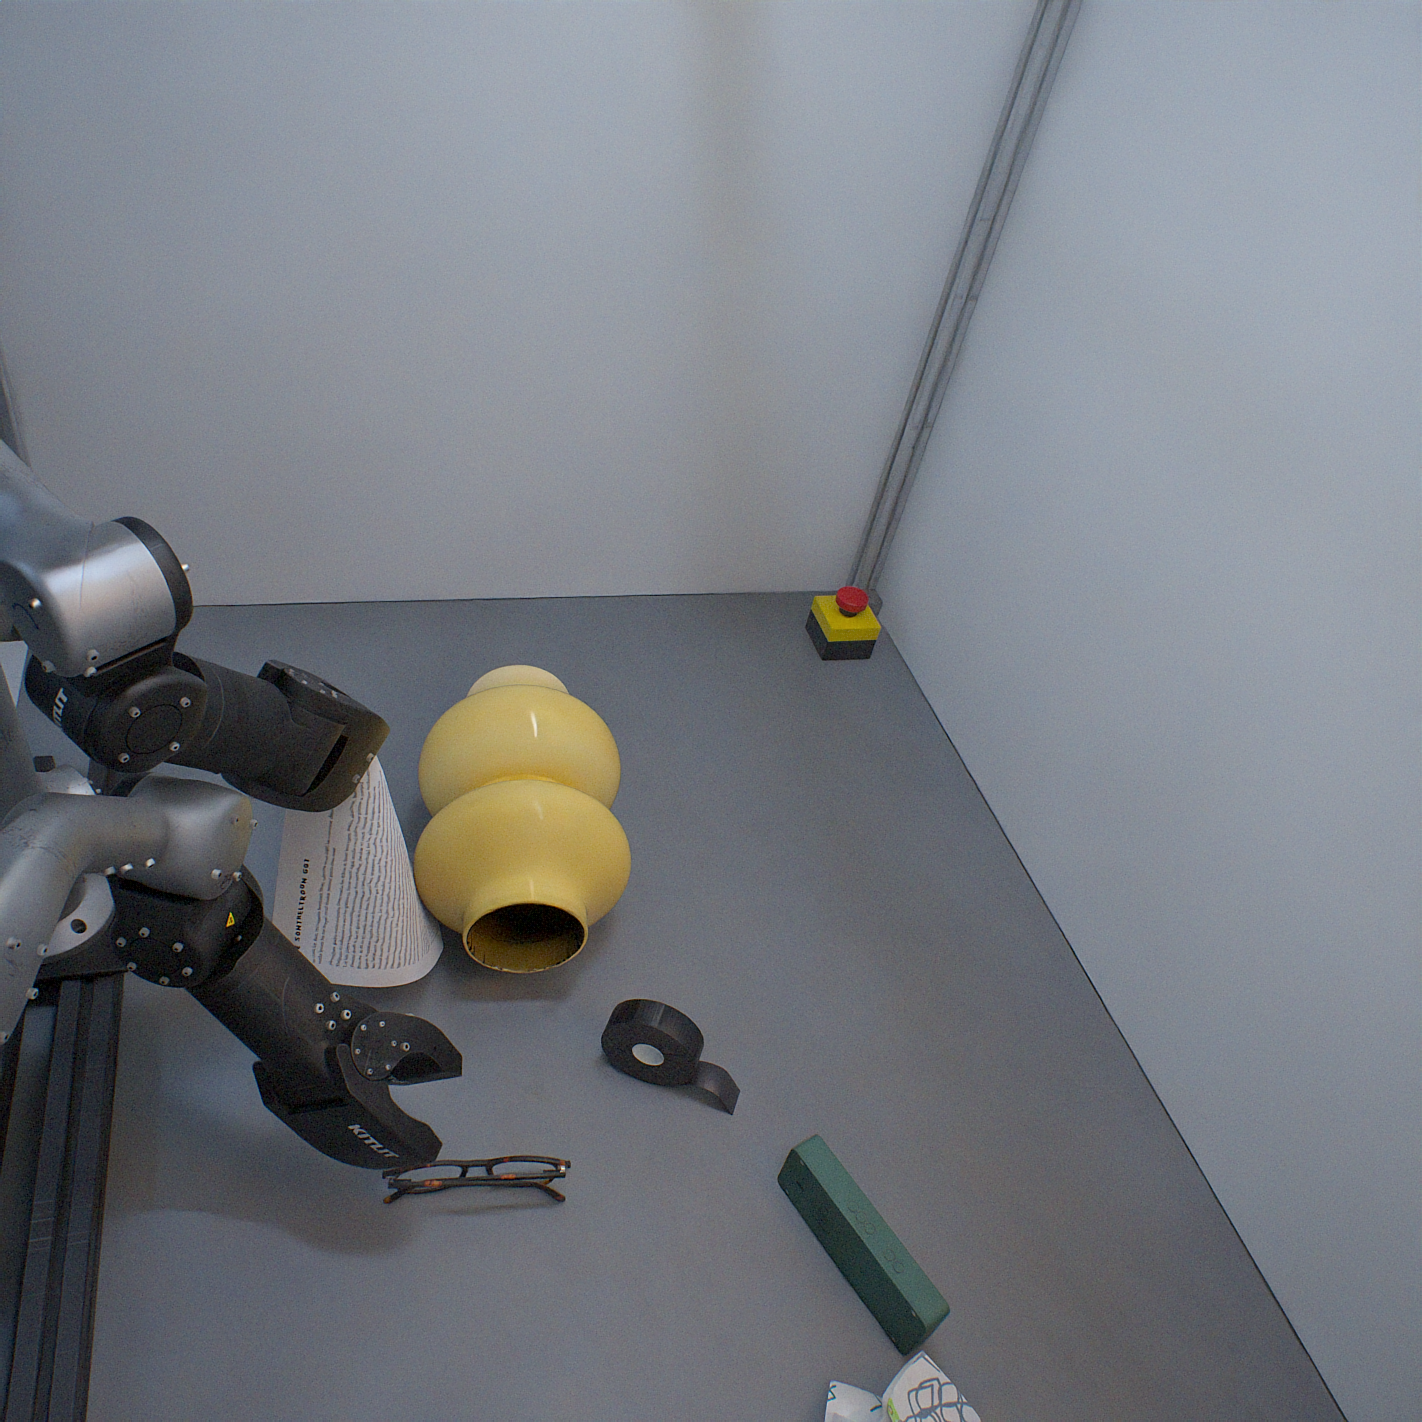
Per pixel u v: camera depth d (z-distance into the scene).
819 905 1.198
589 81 1.084
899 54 1.138
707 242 1.220
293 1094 0.795
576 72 1.076
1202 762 1.020
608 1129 0.982
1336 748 0.886
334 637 1.370
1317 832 0.907
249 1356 0.814
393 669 1.347
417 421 1.277
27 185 1.026
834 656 1.493
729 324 1.292
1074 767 1.193
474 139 1.093
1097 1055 1.121
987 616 1.331
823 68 1.129
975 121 1.203
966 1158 1.018
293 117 1.042
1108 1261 0.972
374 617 1.408
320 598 1.406
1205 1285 0.971
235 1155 0.913
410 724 1.287
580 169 1.136
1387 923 0.851
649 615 1.502
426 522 1.370
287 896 0.932
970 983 1.158
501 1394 0.824
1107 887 1.153
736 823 1.262
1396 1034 0.849
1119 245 1.087
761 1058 1.056
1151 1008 1.101
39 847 0.513
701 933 1.147
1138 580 1.087
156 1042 0.970
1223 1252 0.995
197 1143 0.915
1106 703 1.140
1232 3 0.943
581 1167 0.954
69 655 0.574
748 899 1.188
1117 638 1.119
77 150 1.018
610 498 1.412
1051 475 1.204
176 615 0.610
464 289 1.189
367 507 1.336
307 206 1.097
